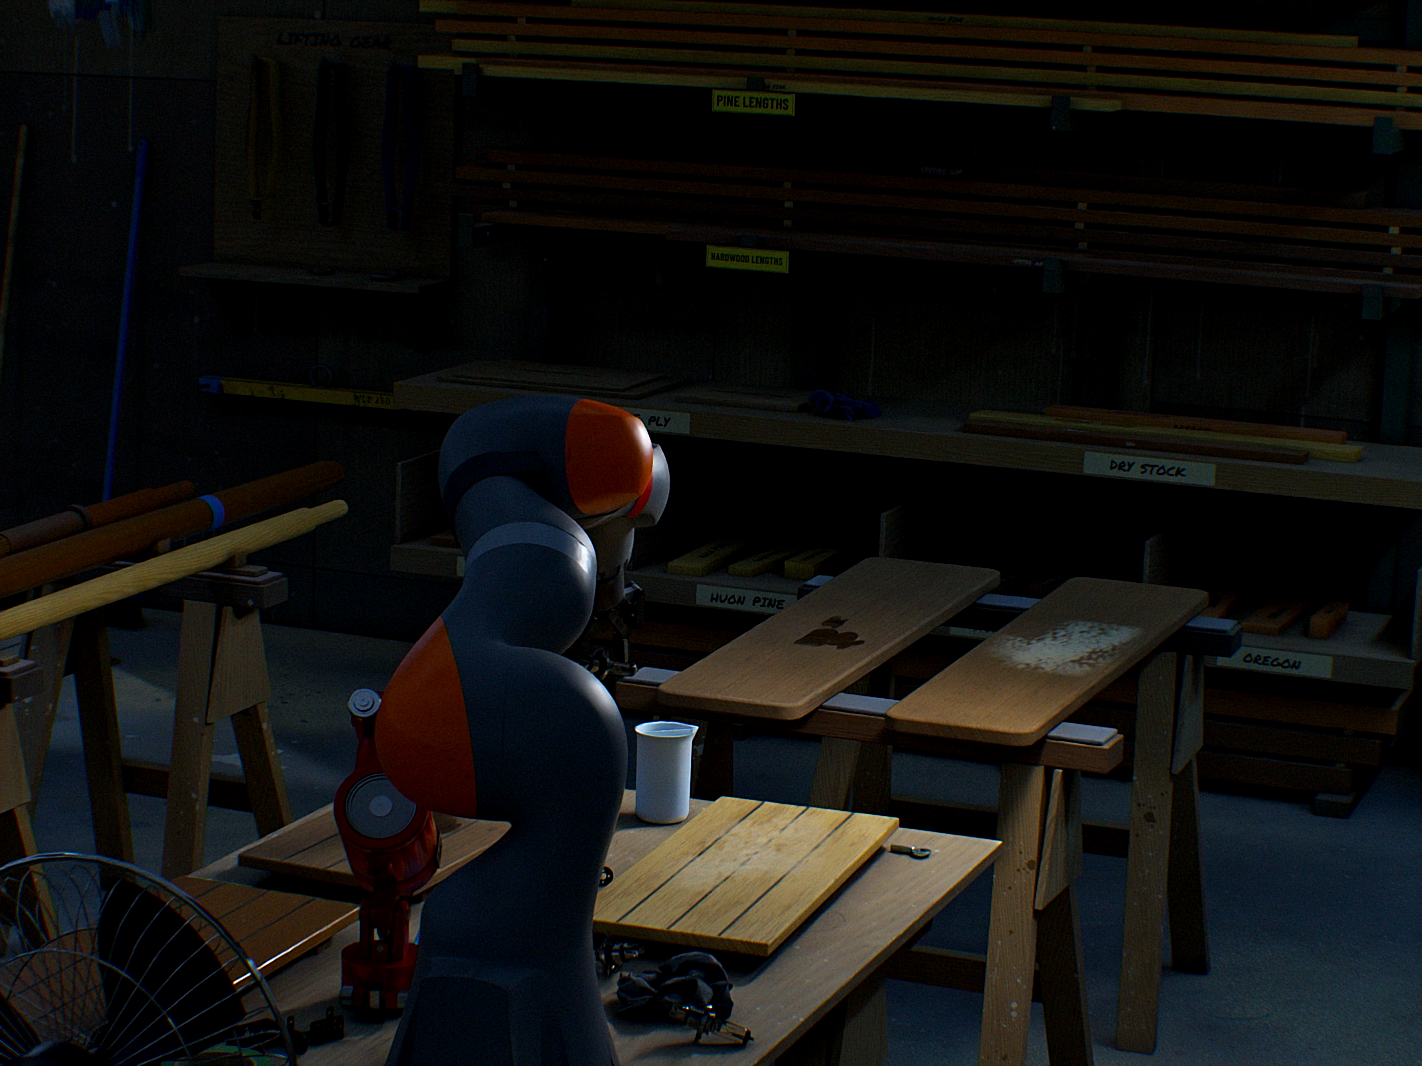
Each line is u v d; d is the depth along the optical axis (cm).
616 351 796.3
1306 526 739.5
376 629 834.3
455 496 330.9
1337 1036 552.8
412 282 799.2
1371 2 713.8
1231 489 688.8
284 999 336.0
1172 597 557.3
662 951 357.5
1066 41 716.5
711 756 500.5
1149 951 543.8
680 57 751.3
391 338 818.8
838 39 736.2
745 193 750.7
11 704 494.8
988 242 731.0
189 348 841.4
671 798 407.4
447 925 306.1
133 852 636.1
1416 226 694.5
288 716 750.3
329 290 823.2
